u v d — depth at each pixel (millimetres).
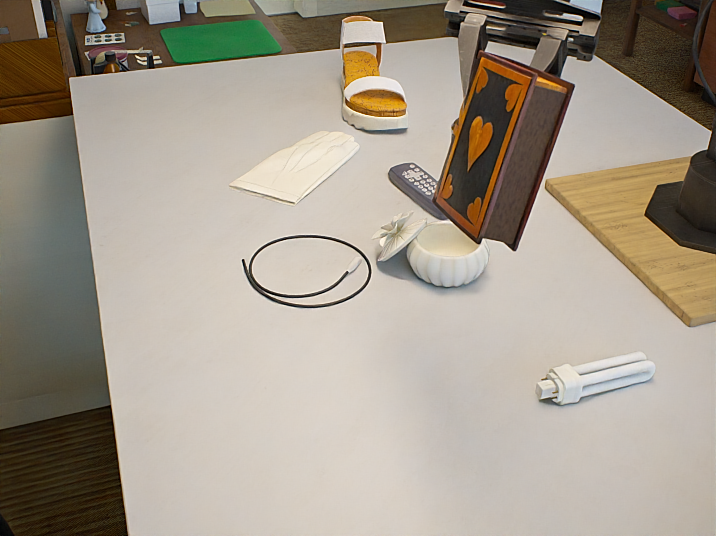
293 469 859
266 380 967
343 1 4856
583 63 1781
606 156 1432
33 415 2176
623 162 1415
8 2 1660
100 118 1539
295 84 1675
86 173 1368
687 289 1091
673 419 922
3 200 1847
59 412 2199
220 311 1072
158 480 846
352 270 1141
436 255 1091
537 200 1309
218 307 1079
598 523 807
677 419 922
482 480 849
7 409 2140
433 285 1122
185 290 1108
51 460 2081
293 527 800
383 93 1525
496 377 975
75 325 2076
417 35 4598
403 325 1052
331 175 1369
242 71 1729
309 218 1259
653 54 4392
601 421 918
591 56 834
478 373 980
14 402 2136
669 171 1354
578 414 927
